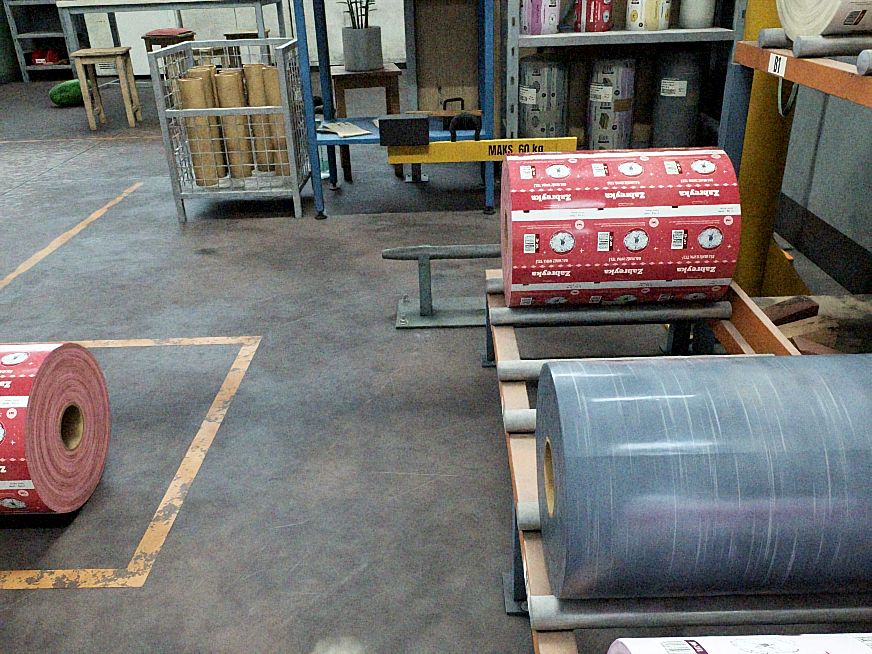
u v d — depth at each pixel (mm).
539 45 2662
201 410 1638
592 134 2946
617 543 687
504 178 1471
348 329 1980
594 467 686
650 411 709
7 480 1186
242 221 2865
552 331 1929
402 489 1368
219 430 1564
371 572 1183
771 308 1627
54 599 1153
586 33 2717
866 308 1673
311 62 6859
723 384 731
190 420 1603
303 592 1150
